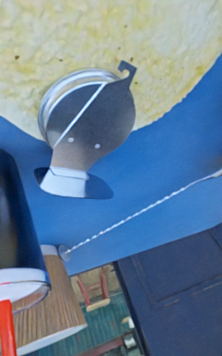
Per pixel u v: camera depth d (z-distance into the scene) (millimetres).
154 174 272
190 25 141
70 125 149
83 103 140
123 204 306
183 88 177
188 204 390
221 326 923
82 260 432
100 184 181
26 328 243
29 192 218
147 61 150
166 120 205
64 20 115
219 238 1142
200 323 925
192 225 501
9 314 140
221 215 519
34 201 232
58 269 304
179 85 175
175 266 1057
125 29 130
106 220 327
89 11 117
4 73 126
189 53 157
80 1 112
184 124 218
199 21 142
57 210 261
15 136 163
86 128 154
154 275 1028
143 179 272
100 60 139
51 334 241
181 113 204
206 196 390
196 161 282
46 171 162
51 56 127
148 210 351
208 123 229
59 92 134
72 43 125
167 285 1005
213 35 151
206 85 188
